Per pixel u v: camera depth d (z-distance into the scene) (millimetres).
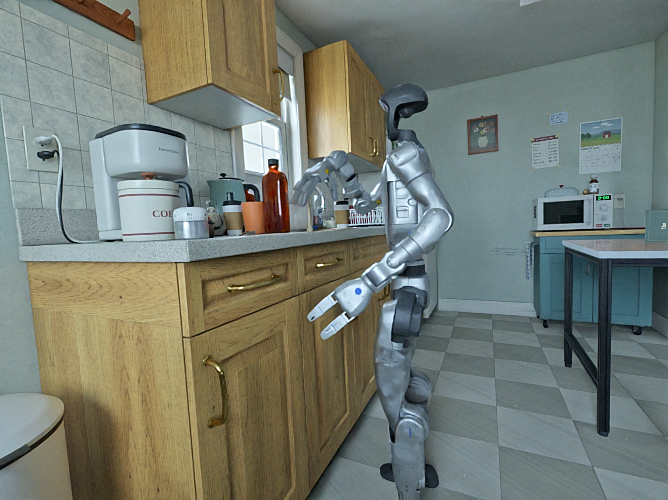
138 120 1121
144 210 649
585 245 1539
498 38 2335
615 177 2640
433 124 3219
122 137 780
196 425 608
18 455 503
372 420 1510
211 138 1418
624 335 2407
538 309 2671
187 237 596
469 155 3100
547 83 2784
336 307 1184
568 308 1924
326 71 2086
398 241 908
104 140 819
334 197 1063
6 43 814
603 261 1274
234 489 705
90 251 687
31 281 843
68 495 627
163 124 1208
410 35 2244
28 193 850
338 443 1176
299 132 2085
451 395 1693
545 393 1668
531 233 2793
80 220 946
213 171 1426
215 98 1140
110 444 744
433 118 3214
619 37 2400
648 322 2302
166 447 652
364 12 1979
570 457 1218
